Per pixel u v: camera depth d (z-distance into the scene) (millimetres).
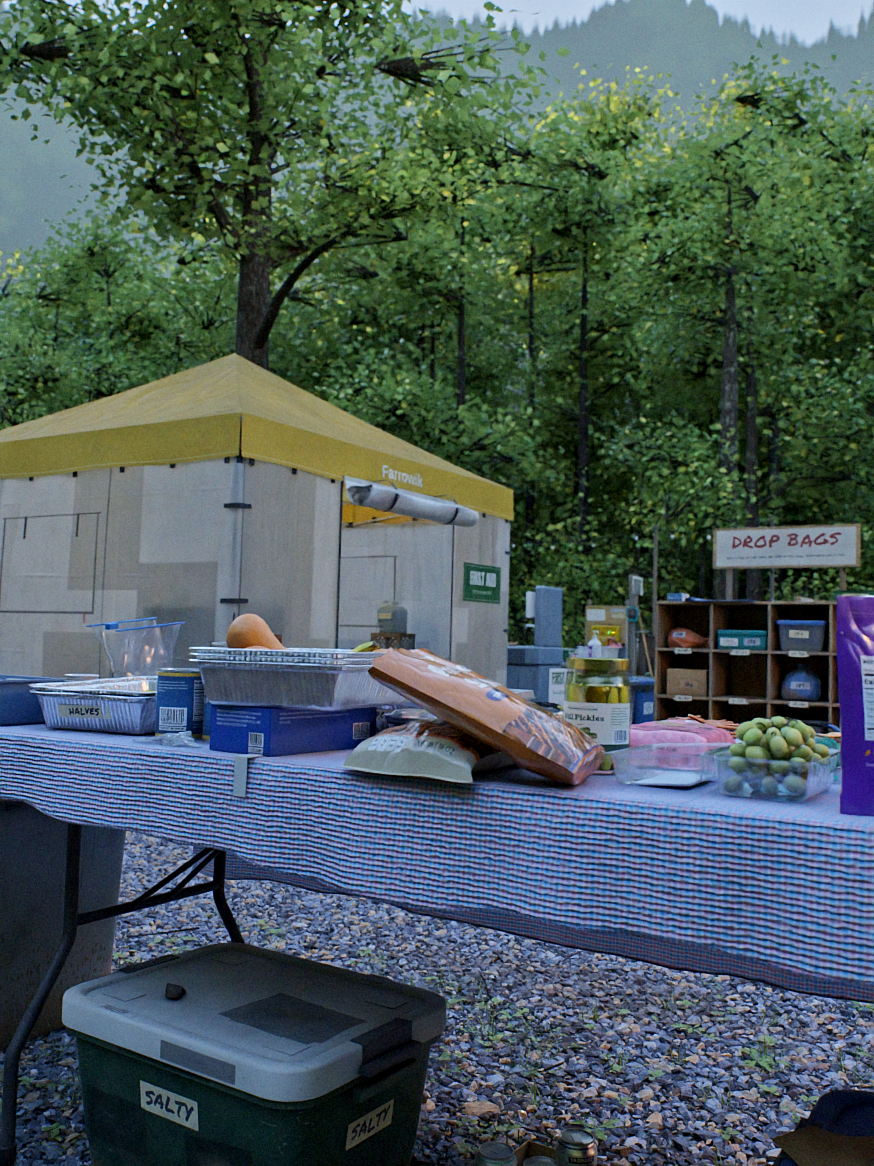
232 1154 1553
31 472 6514
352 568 9012
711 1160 1880
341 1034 1633
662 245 20963
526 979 2864
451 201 10429
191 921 3354
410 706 1816
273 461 5815
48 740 1664
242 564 5616
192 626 5706
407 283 23922
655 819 1124
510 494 8156
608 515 37437
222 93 12988
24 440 6582
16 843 2269
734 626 7772
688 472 21578
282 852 1390
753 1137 1962
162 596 5838
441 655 8471
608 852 1146
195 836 1470
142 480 5984
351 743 1601
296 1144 1507
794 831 1048
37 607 6375
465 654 7568
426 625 8574
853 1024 2573
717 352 25393
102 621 6071
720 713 7589
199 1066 1561
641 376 25850
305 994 1811
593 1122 1977
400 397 23046
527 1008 2616
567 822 1173
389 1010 1744
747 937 1068
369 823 1310
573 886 1157
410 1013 1717
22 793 1684
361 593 8955
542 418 32514
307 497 6075
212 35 11983
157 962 1942
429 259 24677
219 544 5642
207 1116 1580
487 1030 2455
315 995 1807
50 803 1631
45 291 36669
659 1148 1886
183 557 5773
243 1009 1730
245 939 3150
